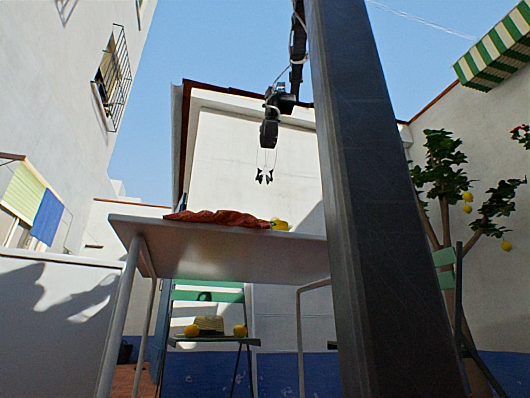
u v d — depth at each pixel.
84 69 3.990
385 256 0.114
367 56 0.167
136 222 0.602
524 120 2.031
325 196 0.154
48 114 3.210
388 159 0.135
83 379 1.042
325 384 1.852
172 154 3.349
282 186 2.430
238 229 0.660
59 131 3.516
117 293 1.190
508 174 2.086
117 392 2.279
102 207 5.076
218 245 0.760
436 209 2.650
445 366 0.097
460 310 0.918
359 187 0.128
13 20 2.446
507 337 1.953
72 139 3.910
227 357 1.758
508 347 1.940
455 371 0.096
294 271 1.100
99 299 1.160
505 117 2.160
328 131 0.148
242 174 2.367
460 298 0.938
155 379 2.611
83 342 1.080
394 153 0.136
